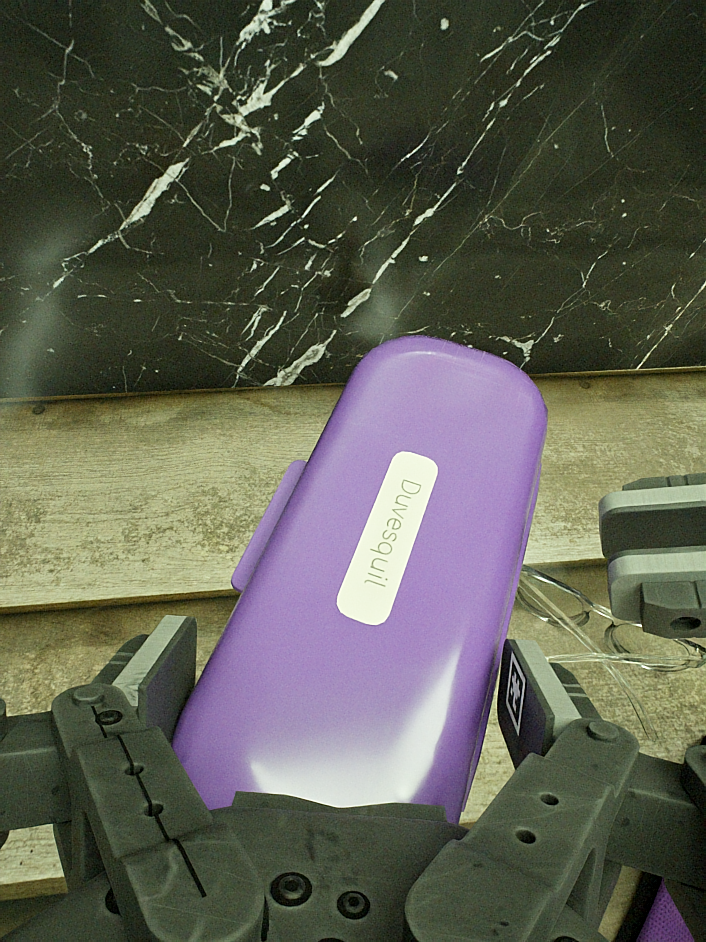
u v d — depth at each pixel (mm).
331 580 158
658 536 166
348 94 488
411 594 157
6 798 108
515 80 495
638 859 109
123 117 481
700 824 105
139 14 436
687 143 548
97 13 432
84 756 91
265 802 95
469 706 146
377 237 577
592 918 97
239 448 625
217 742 135
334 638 149
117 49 449
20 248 544
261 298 608
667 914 363
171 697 140
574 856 79
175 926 63
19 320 594
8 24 431
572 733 114
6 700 453
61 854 108
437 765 137
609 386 713
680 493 159
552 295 646
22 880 383
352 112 498
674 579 148
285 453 623
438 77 487
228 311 614
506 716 151
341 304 624
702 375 734
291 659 146
